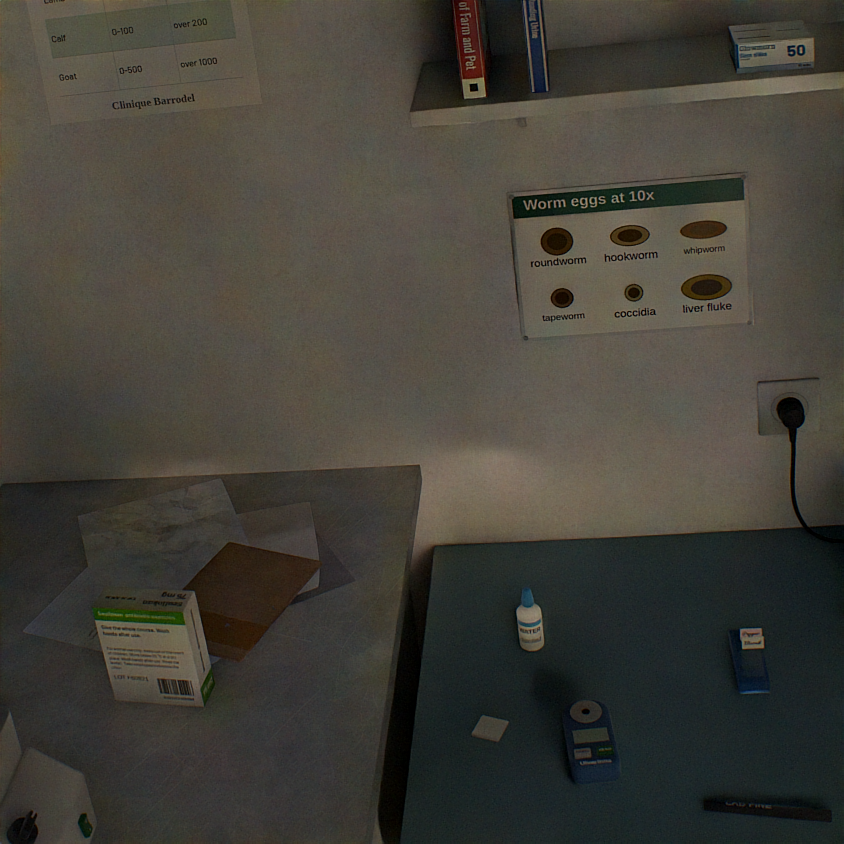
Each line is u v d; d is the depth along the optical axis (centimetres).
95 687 159.6
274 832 134.1
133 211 189.6
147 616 150.7
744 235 177.7
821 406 185.2
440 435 195.2
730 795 147.2
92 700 157.4
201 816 137.5
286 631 164.8
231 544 183.6
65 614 174.3
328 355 193.2
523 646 175.9
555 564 192.6
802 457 188.4
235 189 186.2
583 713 159.0
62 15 180.7
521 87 158.6
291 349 193.7
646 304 183.1
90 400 201.5
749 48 150.2
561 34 172.4
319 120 181.0
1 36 183.2
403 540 179.6
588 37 172.0
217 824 136.2
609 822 146.3
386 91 178.3
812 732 154.1
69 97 184.5
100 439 203.7
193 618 151.9
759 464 189.7
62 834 127.8
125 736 150.7
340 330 191.5
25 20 181.9
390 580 171.7
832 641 168.2
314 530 184.2
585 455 193.1
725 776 149.9
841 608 173.8
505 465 195.5
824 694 159.6
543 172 179.1
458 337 189.3
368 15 175.1
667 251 180.0
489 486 197.1
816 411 184.6
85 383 200.6
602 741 154.2
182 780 142.9
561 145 177.5
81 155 187.7
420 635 208.2
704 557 188.8
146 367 198.2
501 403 192.0
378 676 154.6
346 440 197.7
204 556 182.2
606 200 178.7
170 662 152.4
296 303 191.0
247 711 152.0
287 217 186.6
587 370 188.3
